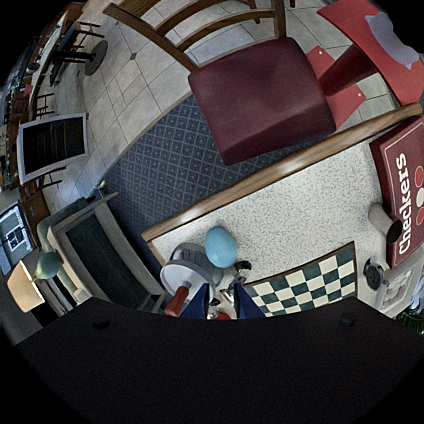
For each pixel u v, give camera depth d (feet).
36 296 1.292
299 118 1.426
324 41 1.748
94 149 4.164
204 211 1.071
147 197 4.228
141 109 3.348
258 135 1.610
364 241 0.857
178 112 3.208
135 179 4.124
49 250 2.554
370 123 0.598
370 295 0.990
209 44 2.428
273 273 1.127
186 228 1.160
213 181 3.616
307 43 1.921
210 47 2.460
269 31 2.014
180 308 0.890
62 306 6.581
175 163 3.673
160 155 3.688
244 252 1.116
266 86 1.381
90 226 4.303
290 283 1.105
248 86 1.425
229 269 1.206
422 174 0.443
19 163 1.725
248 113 1.546
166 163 3.727
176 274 1.091
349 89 2.053
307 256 1.011
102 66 2.976
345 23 0.385
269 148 1.650
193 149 3.454
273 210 0.959
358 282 0.978
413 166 0.469
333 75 1.509
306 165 0.817
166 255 1.323
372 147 0.619
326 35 1.639
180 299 0.935
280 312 1.256
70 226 3.302
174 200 4.040
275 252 1.058
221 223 1.075
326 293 1.068
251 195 0.960
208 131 3.235
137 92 3.187
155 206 4.264
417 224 0.554
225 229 1.085
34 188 3.539
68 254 2.505
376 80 1.669
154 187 4.054
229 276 1.234
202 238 1.157
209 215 1.075
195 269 0.994
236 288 0.391
